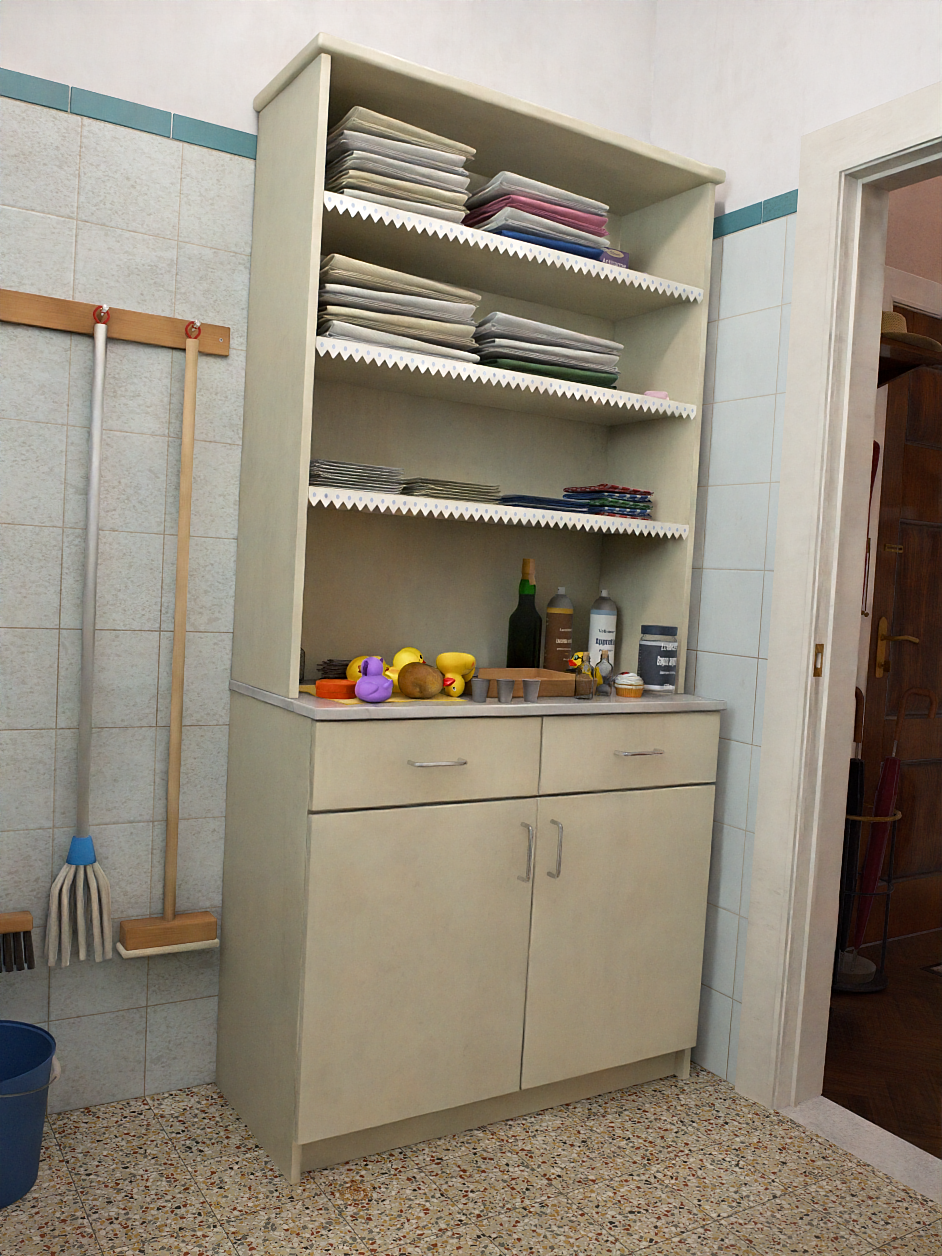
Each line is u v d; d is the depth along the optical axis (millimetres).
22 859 2080
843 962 3144
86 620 2048
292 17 2237
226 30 2166
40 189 2004
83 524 2095
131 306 2111
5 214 1975
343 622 2396
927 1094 2447
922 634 3534
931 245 3410
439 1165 2047
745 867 2438
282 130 2090
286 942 1984
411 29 2385
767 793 2364
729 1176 2060
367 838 1961
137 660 2171
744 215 2472
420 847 2023
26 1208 1822
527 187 2225
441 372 2114
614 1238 1841
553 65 2594
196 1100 2242
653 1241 1838
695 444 2485
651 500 2605
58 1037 2141
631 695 2360
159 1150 2038
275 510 2072
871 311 2308
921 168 2172
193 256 2168
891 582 3422
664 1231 1869
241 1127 2144
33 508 2043
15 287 1995
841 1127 2274
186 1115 2178
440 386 2320
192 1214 1840
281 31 2227
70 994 2148
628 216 2698
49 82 1993
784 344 2368
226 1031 2263
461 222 2350
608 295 2496
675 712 2348
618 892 2294
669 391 2557
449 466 2510
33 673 2066
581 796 2220
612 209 2674
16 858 2074
